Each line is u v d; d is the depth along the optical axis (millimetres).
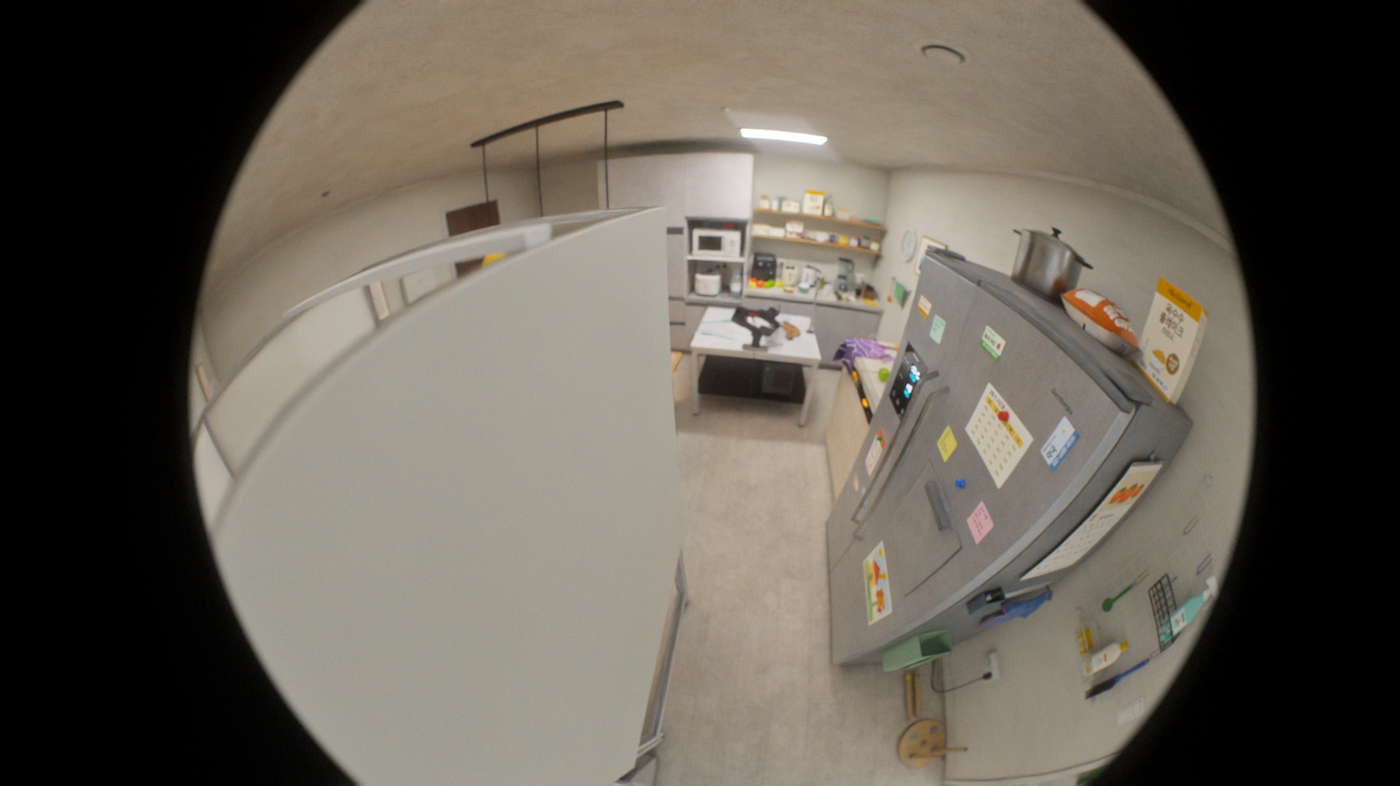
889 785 610
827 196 2983
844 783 687
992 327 606
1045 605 668
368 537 82
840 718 1016
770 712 1082
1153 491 315
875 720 970
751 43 530
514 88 617
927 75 477
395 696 55
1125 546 379
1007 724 474
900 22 276
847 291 3408
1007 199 1087
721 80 860
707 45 552
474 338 166
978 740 553
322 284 917
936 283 883
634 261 426
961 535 632
